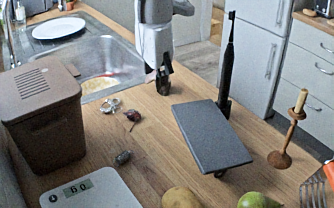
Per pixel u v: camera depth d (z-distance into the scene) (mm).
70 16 1372
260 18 1740
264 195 460
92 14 1372
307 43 1547
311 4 1678
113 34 1134
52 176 535
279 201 494
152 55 567
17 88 486
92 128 663
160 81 636
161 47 551
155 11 503
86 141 625
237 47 2020
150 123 683
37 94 470
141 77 853
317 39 1474
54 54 1037
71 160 558
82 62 1129
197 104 637
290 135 532
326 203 475
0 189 295
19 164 552
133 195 490
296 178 539
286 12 1551
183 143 628
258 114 2075
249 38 1889
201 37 3275
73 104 485
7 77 521
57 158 529
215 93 793
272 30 1695
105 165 569
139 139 636
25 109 434
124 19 2592
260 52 1851
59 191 485
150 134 651
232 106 744
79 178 515
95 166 565
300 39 1581
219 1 4322
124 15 2569
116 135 645
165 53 572
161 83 640
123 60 1076
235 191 519
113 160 558
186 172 560
